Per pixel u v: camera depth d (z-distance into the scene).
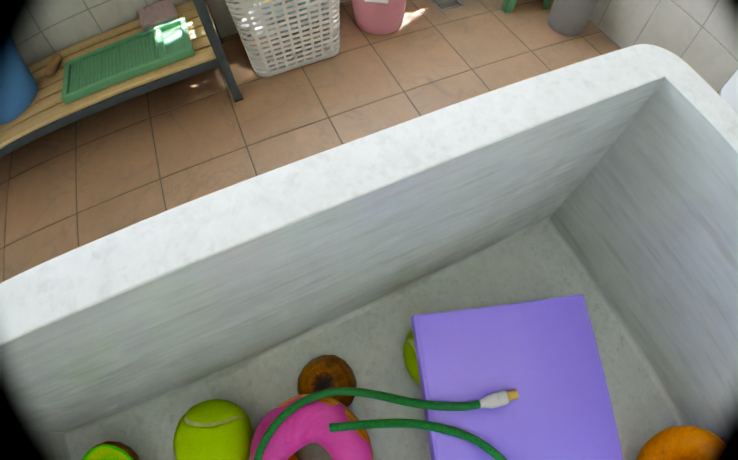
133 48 1.121
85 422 0.304
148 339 0.214
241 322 0.260
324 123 1.253
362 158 0.196
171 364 0.270
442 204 0.244
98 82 1.034
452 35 1.486
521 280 0.392
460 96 1.318
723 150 0.213
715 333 0.261
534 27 1.528
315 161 0.195
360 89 1.331
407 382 0.344
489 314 0.305
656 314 0.318
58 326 0.157
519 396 0.282
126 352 0.216
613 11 1.437
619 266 0.345
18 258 1.003
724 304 0.246
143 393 0.302
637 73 0.233
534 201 0.339
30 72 1.122
